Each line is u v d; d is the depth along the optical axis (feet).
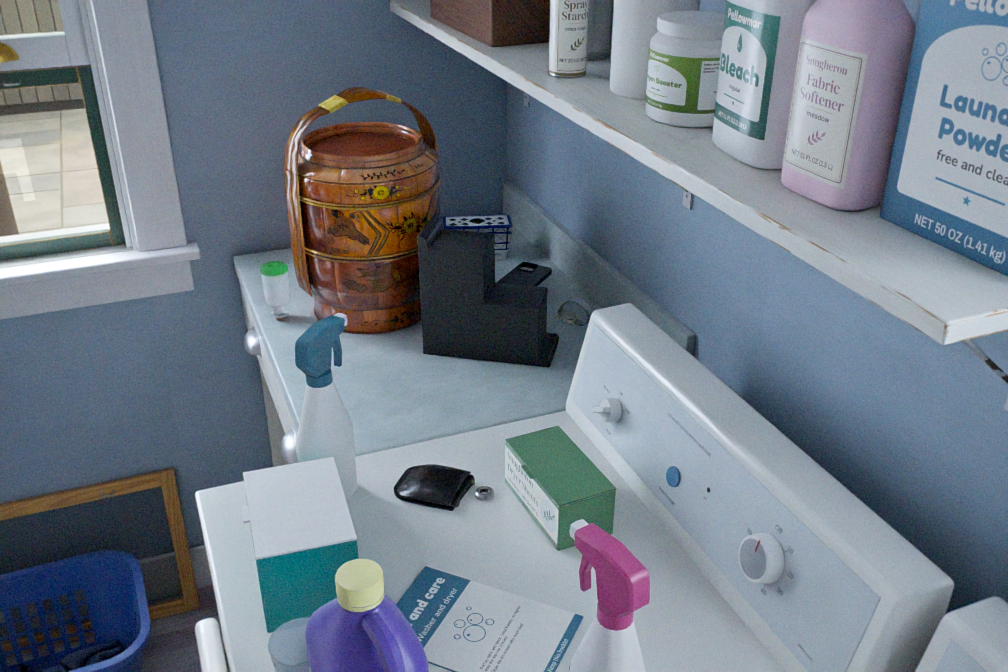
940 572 3.263
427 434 5.063
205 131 6.680
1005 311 2.581
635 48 4.345
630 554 2.888
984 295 2.652
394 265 5.777
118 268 6.694
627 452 4.623
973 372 3.617
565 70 4.764
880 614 3.230
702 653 3.710
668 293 5.636
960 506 3.797
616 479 4.674
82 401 7.215
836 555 3.413
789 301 4.582
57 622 7.423
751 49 3.451
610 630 2.964
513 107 7.324
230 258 7.151
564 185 6.716
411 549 4.225
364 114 7.046
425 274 5.540
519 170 7.435
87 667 6.421
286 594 3.730
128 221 6.754
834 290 4.268
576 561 4.162
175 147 6.653
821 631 3.458
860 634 3.297
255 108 6.738
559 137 6.653
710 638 3.777
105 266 6.655
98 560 7.394
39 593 7.292
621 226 6.034
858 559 3.336
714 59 3.899
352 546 3.723
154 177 6.626
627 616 2.943
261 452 7.988
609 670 2.997
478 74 7.236
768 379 4.854
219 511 4.448
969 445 3.698
